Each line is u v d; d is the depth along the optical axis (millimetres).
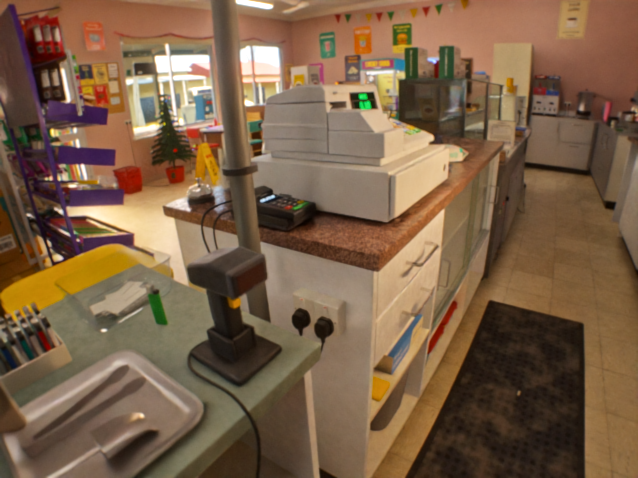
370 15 6640
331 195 809
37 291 838
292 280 810
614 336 1665
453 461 1158
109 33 4608
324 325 719
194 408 399
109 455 322
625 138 3213
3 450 323
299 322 757
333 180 790
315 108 785
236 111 550
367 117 740
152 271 763
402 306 862
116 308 610
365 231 729
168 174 5507
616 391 1336
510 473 1076
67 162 1743
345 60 7387
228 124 558
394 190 715
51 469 319
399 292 820
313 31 7533
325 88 757
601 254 2558
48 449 341
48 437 339
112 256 1030
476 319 1959
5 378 407
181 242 1042
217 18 489
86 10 4251
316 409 956
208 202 986
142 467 317
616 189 3435
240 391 439
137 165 5573
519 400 1375
